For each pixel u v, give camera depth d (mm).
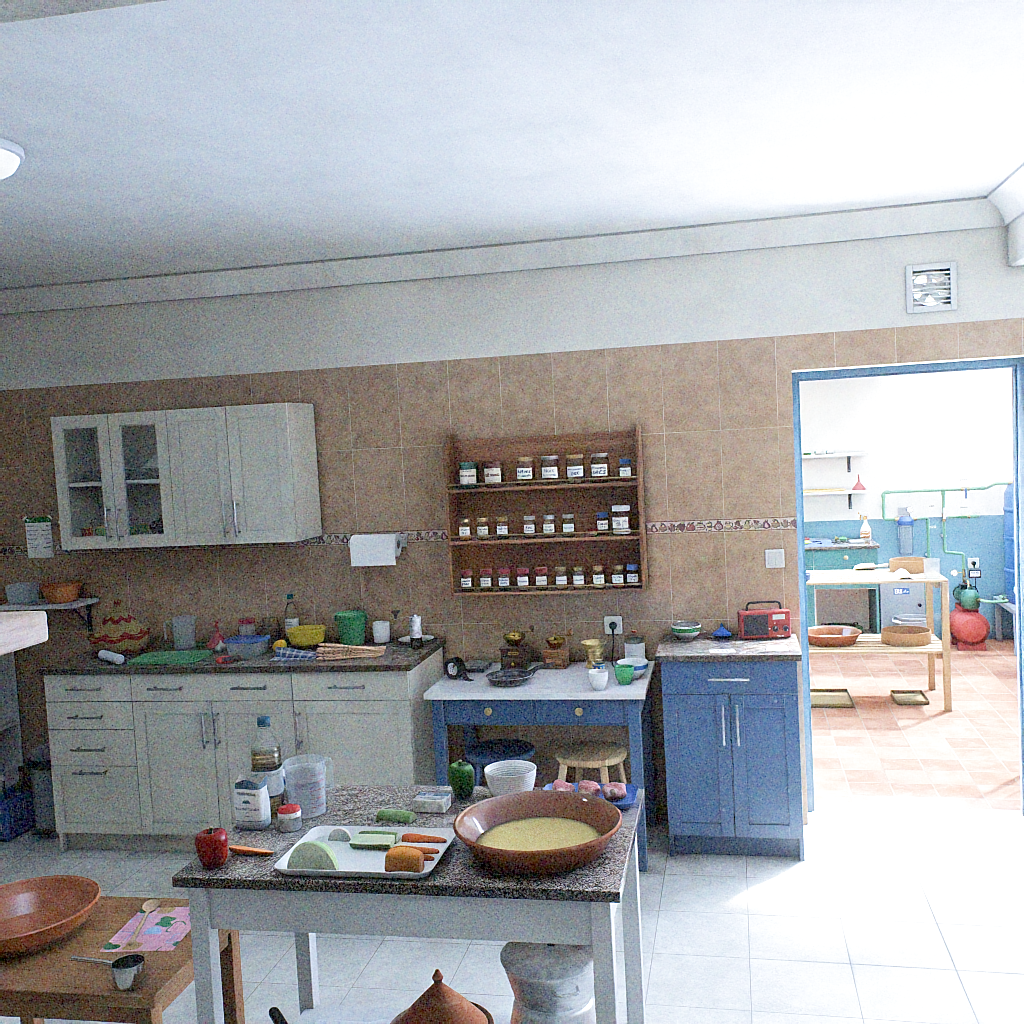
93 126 2800
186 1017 3461
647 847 4631
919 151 3542
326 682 4614
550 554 4926
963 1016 3232
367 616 5049
